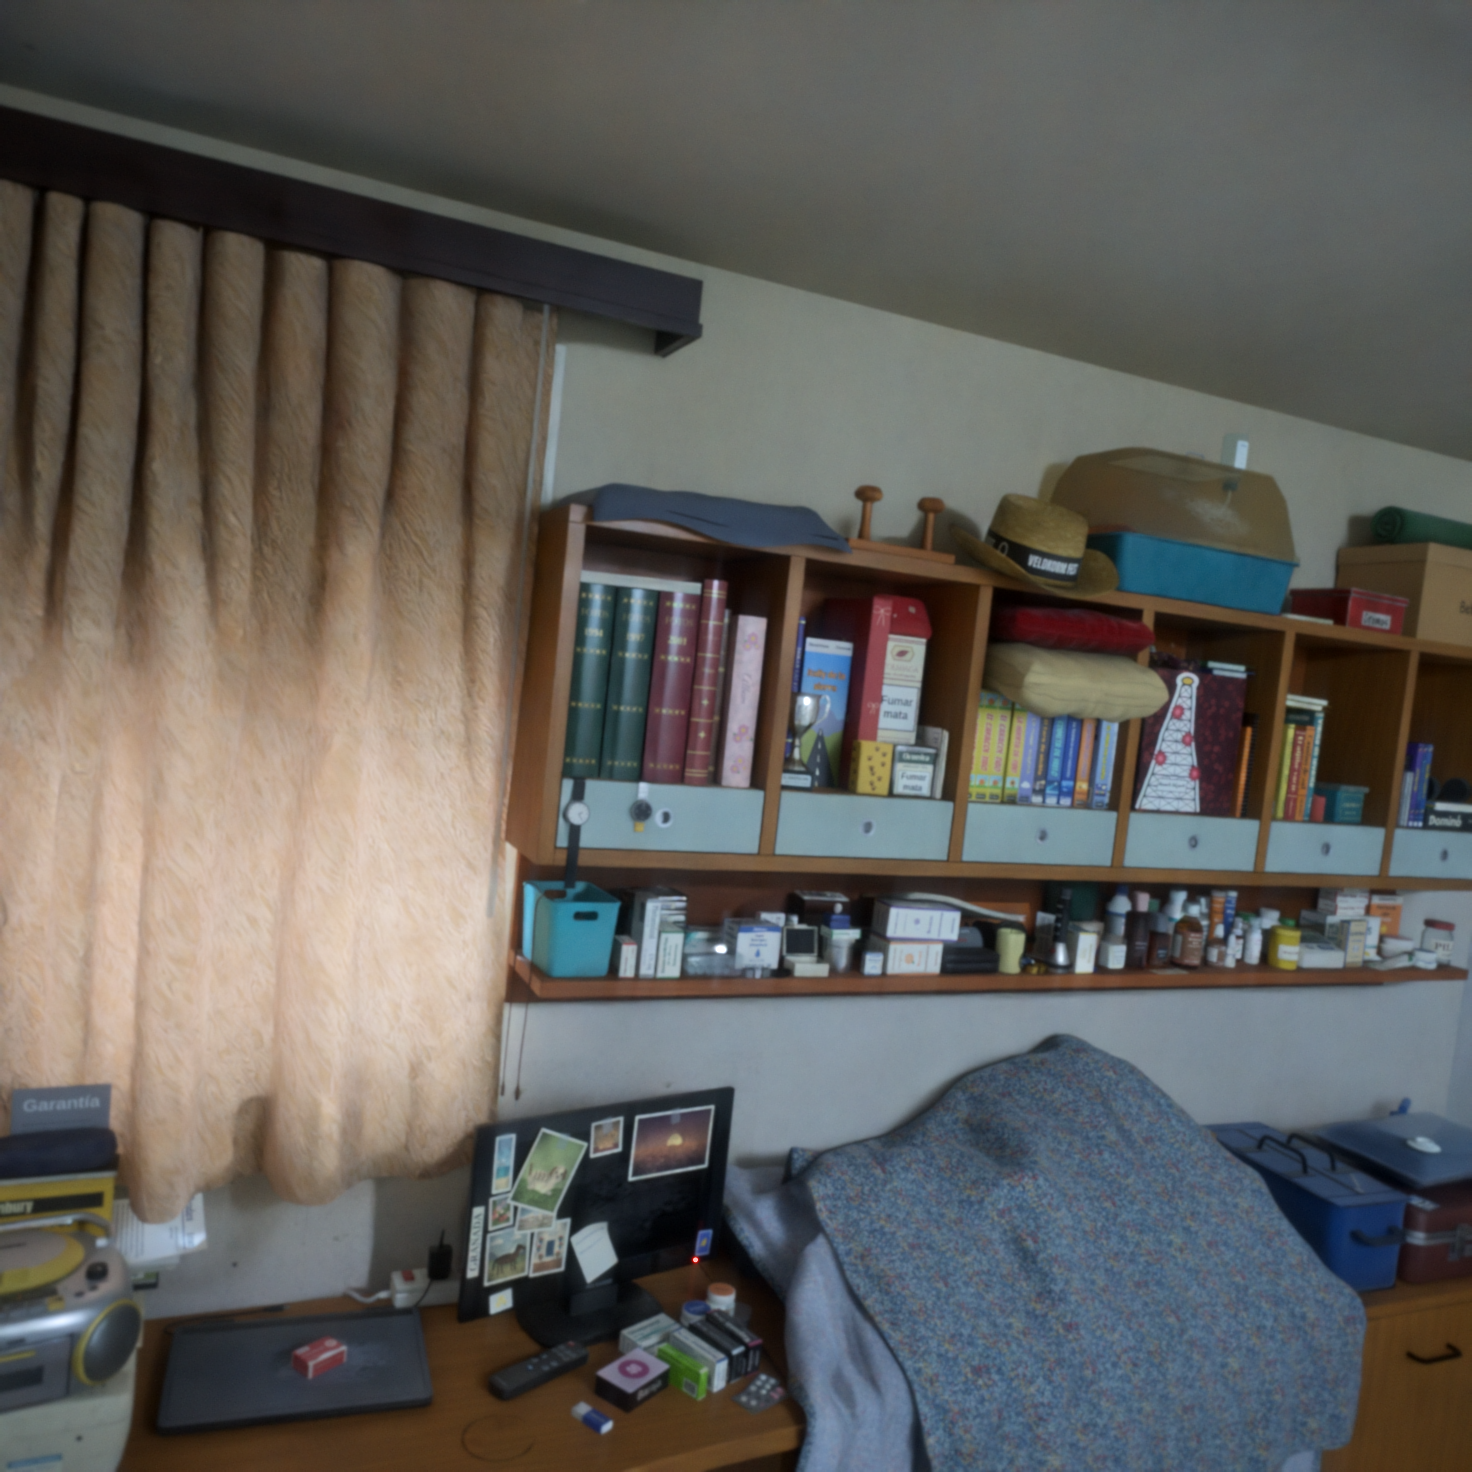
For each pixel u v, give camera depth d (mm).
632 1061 2197
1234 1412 2124
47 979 1659
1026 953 2462
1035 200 1690
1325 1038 2951
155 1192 1701
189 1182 1772
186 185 1619
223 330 1641
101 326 1574
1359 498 2820
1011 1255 2080
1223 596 2305
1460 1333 2433
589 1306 1977
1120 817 2267
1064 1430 1948
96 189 1572
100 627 1620
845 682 2129
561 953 1898
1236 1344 2122
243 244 1633
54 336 1564
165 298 1606
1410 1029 3079
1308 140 1436
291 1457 1576
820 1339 1862
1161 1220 2219
